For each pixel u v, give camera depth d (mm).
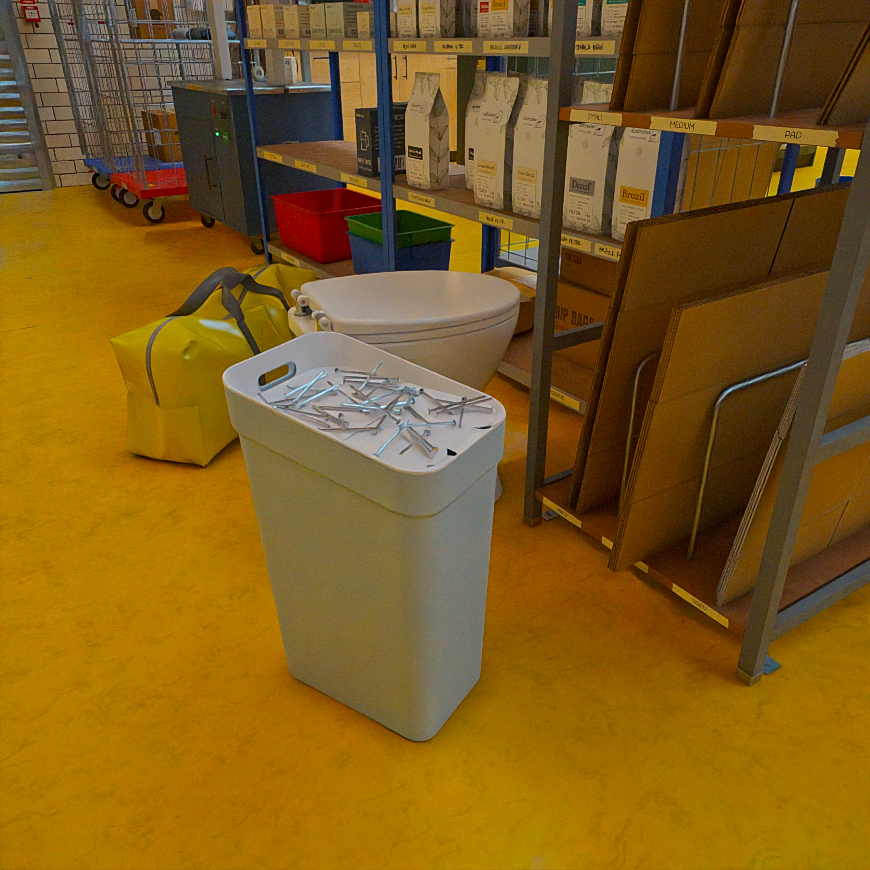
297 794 1108
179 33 4588
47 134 5442
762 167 2718
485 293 1603
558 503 1602
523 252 3065
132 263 3728
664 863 1015
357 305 1497
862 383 1170
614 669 1318
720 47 1049
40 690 1291
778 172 5952
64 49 5128
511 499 1803
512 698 1262
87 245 4050
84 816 1084
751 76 1076
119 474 1923
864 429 1159
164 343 1851
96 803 1101
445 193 2427
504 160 2123
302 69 4072
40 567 1589
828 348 1010
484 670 1317
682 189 1744
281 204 3482
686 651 1356
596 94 1833
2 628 1427
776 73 1053
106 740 1197
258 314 2126
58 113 5431
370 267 3049
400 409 1072
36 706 1261
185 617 1446
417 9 2277
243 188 3647
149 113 5318
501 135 2096
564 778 1127
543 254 1426
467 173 2473
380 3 2352
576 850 1030
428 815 1076
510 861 1017
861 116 1001
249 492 1841
